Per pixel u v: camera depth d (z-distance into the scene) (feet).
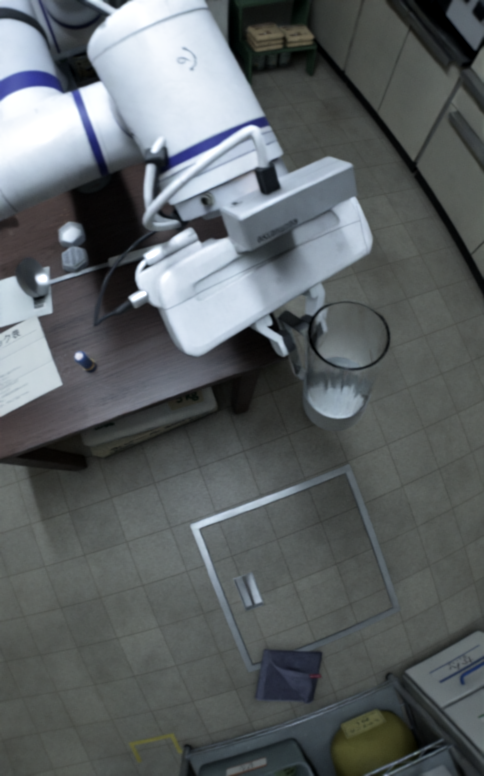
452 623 4.198
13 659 4.126
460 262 5.087
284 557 4.399
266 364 2.446
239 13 4.709
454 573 4.322
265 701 4.058
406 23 3.831
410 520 4.459
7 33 1.093
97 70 0.860
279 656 4.102
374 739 3.234
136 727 3.980
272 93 5.672
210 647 4.201
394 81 4.547
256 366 2.434
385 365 4.806
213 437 4.653
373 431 4.658
